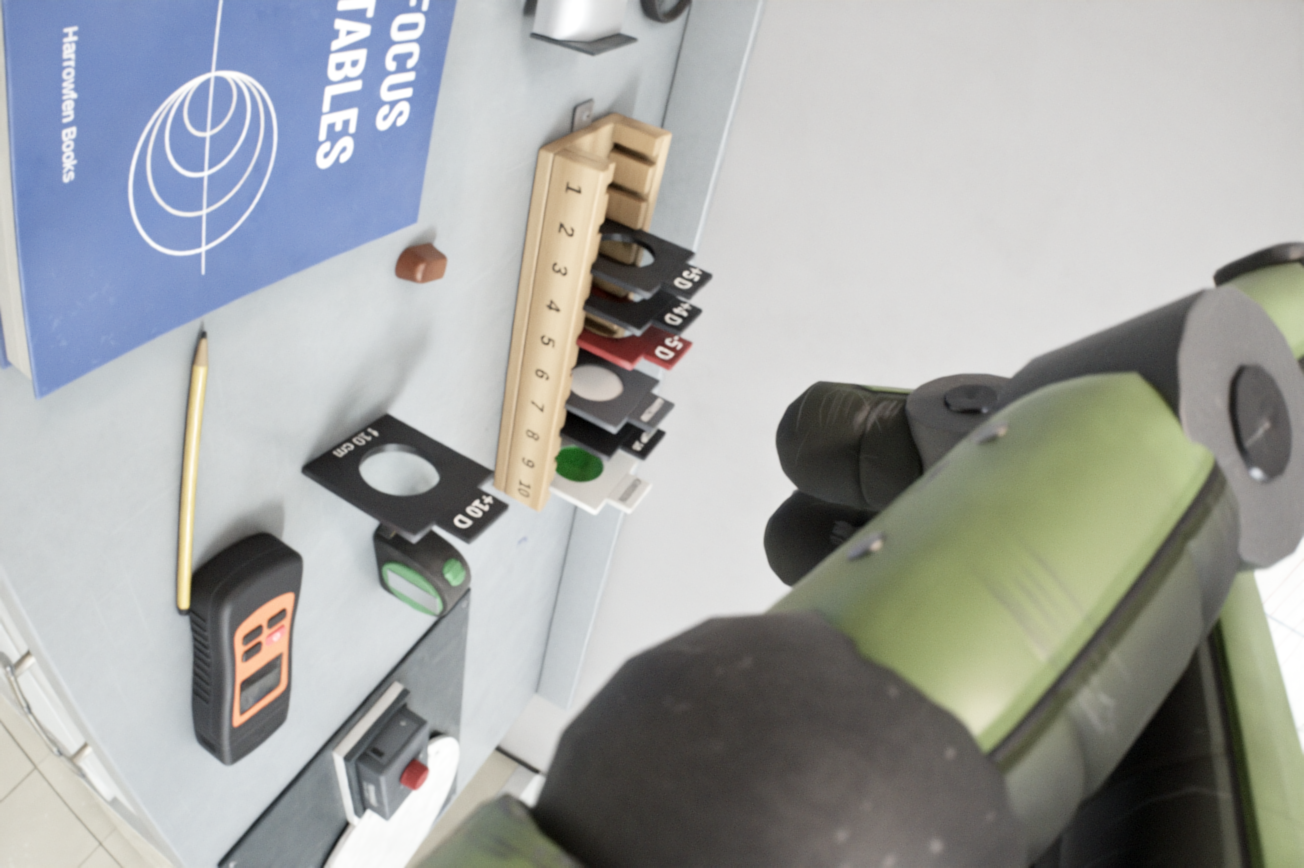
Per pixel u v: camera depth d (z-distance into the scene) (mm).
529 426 704
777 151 719
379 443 513
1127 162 574
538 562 1020
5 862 1414
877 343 777
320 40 292
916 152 661
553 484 757
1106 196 599
